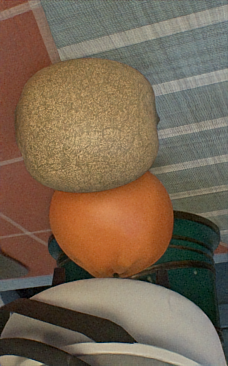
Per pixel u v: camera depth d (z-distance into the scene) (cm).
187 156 28.1
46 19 19.0
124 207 25.2
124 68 19.8
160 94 23.2
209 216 35.1
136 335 16.7
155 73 22.0
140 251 25.8
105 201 25.2
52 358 13.5
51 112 18.6
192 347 17.1
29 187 30.5
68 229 25.7
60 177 19.1
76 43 20.2
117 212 25.1
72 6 18.6
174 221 33.6
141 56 21.0
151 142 19.4
